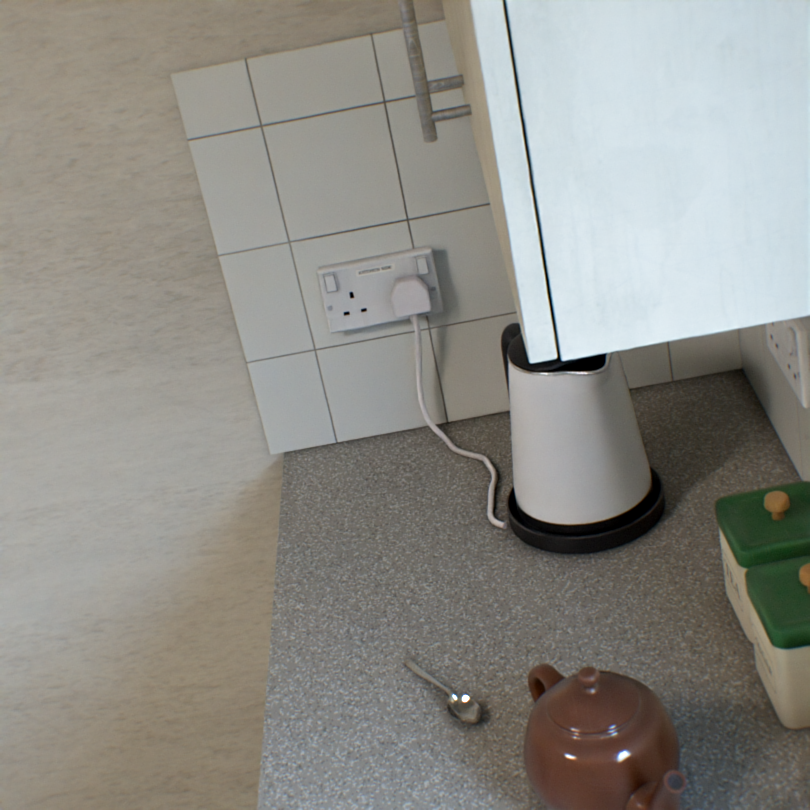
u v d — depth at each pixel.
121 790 2.268
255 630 2.147
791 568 1.398
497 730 1.444
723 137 0.883
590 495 1.653
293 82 1.785
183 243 1.879
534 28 0.850
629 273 0.919
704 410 1.901
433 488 1.858
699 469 1.782
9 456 2.007
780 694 1.358
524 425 1.654
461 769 1.406
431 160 1.833
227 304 1.919
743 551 1.433
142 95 1.794
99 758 2.239
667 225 0.906
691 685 1.449
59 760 2.238
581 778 1.255
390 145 1.823
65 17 1.750
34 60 1.771
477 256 1.892
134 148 1.823
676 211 0.902
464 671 1.532
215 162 1.825
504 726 1.447
